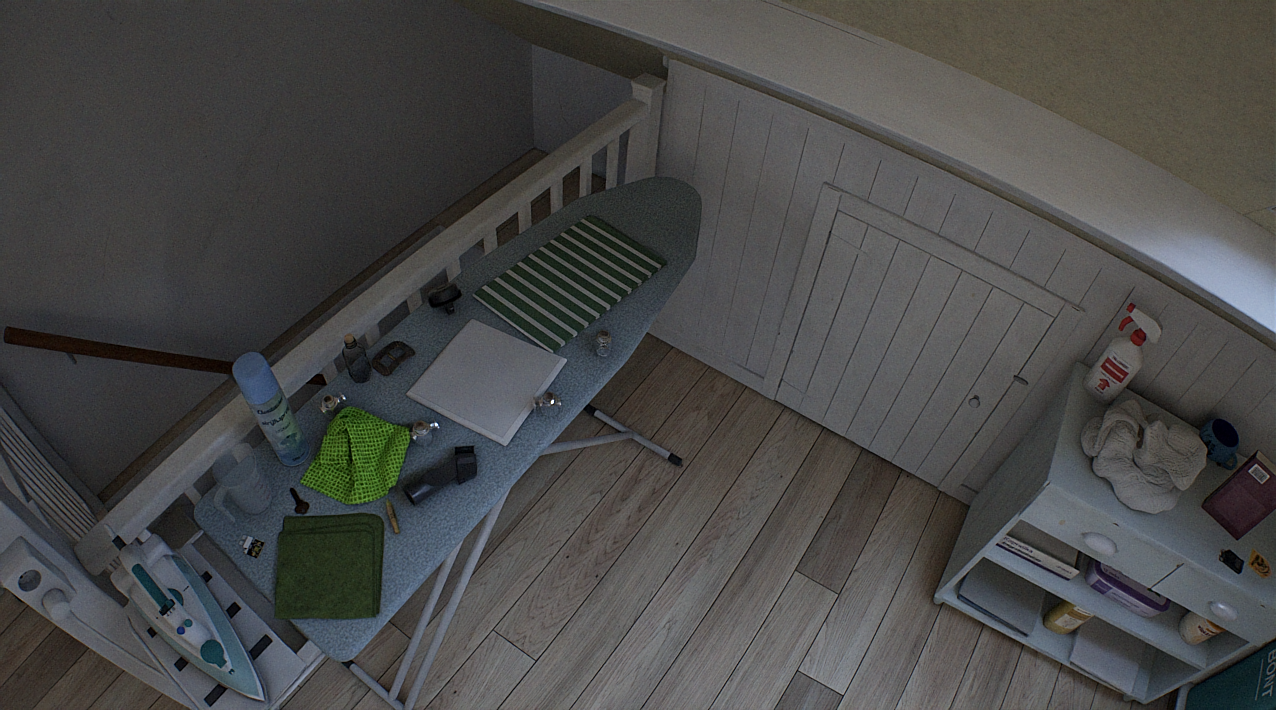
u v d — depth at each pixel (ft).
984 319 5.593
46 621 5.064
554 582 6.187
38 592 2.300
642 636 5.916
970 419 6.310
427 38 7.622
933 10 2.207
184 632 2.431
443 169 9.032
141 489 3.141
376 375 3.920
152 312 6.011
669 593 6.207
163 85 5.078
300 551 3.143
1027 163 2.601
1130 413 4.410
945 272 5.554
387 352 3.988
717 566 6.418
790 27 2.932
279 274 7.367
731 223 6.611
